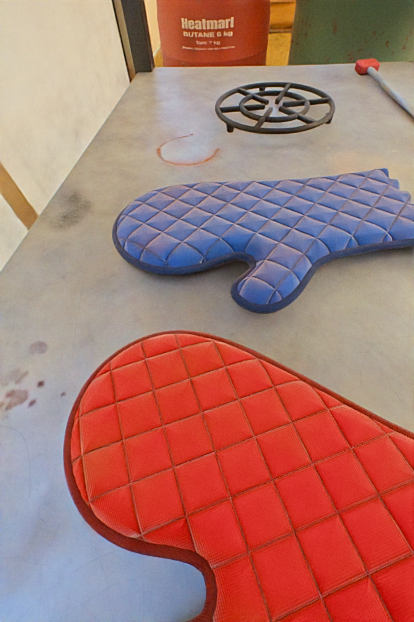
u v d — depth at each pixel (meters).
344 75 0.572
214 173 0.391
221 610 0.138
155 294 0.276
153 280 0.286
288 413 0.182
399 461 0.164
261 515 0.152
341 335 0.244
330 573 0.139
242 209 0.300
